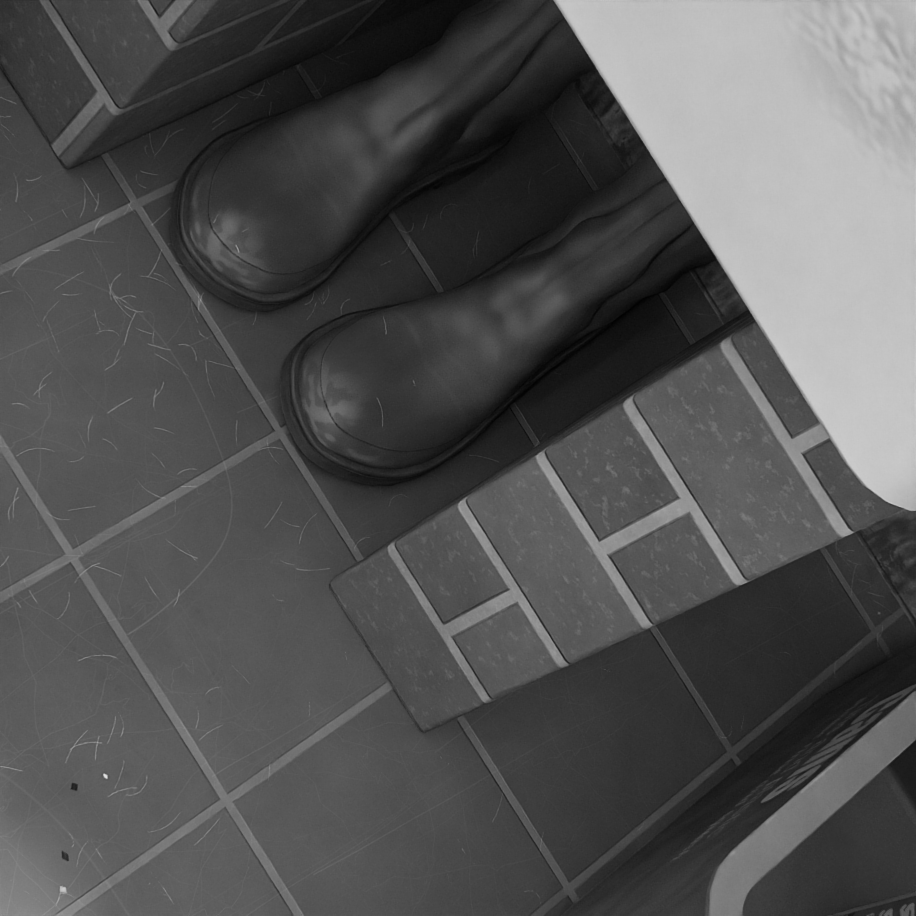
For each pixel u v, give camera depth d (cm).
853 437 94.2
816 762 121.4
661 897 114.1
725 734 142.3
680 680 141.9
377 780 128.9
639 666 140.6
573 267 131.3
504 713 134.6
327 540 132.2
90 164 132.2
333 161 133.7
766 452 102.4
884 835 145.4
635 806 137.2
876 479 94.5
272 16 125.6
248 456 131.3
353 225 134.6
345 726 128.9
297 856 124.9
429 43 147.9
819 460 100.4
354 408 130.2
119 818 120.4
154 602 125.4
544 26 126.0
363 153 133.8
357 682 130.2
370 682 130.7
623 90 94.6
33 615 121.6
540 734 135.4
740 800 127.2
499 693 124.2
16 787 118.1
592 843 134.8
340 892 125.5
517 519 116.6
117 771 121.2
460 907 129.0
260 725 126.3
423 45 147.6
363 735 129.3
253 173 132.0
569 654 118.4
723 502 105.7
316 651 129.5
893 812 146.4
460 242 144.1
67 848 118.4
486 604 121.5
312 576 130.9
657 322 150.2
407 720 131.1
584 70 133.0
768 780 127.3
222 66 129.7
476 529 119.2
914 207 87.0
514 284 133.1
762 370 100.4
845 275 90.7
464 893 129.4
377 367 131.8
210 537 128.4
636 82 93.9
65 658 121.7
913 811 147.0
